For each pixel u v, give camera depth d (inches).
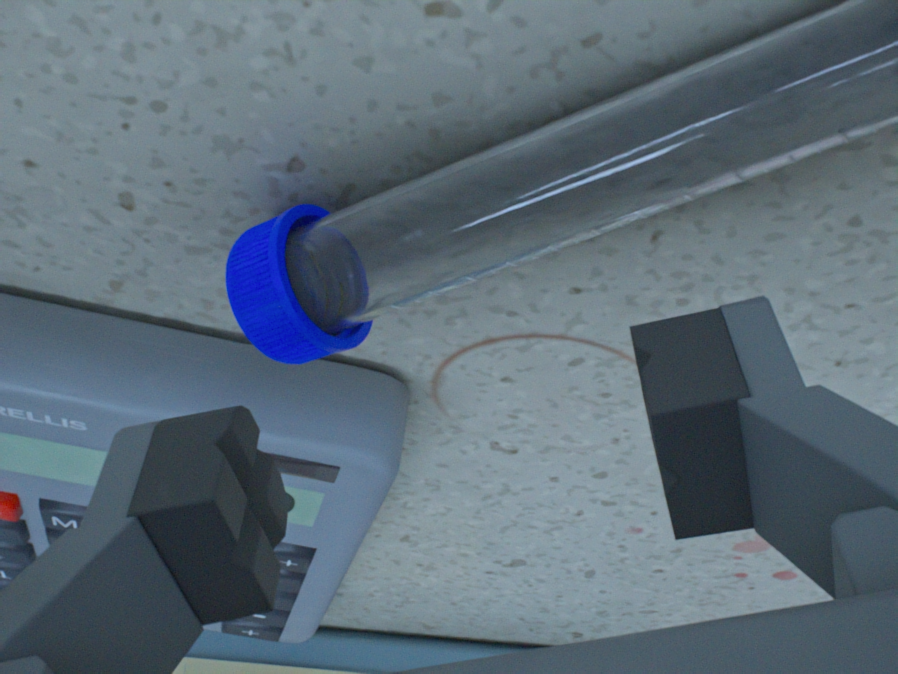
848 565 3.27
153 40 5.77
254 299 6.33
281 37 5.67
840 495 3.71
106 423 7.75
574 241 5.75
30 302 7.79
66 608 4.11
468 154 6.26
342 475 8.10
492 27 5.48
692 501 4.35
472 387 8.41
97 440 8.03
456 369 8.21
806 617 2.84
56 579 4.14
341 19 5.53
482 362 8.10
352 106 6.03
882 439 3.65
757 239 6.63
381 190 6.59
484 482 9.76
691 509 4.38
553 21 5.41
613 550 10.73
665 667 2.81
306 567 9.76
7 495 9.20
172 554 4.51
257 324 6.37
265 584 4.70
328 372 8.06
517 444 9.10
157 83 6.03
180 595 4.61
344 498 8.49
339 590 12.41
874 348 7.46
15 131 6.47
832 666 2.68
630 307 7.34
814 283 6.94
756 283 6.99
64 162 6.66
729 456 4.21
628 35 5.44
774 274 6.90
